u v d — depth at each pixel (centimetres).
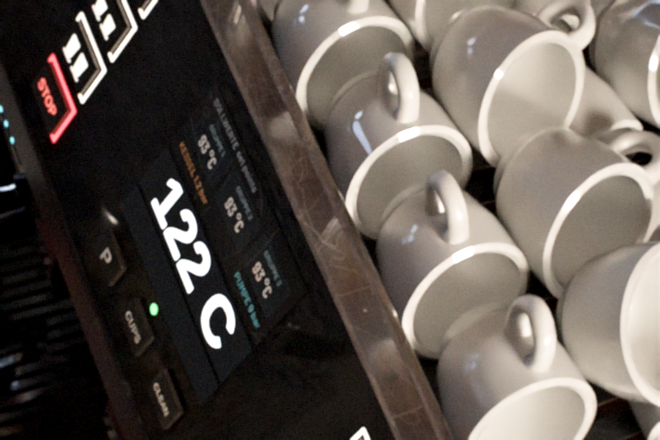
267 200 68.7
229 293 70.5
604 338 62.0
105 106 76.9
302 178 68.0
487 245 64.3
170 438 73.3
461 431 62.9
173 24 73.3
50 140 80.1
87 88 77.8
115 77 76.4
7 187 94.7
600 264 63.6
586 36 68.9
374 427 64.2
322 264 66.1
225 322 70.6
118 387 76.0
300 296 67.2
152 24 74.4
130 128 75.5
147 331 74.0
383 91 67.8
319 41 68.5
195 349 72.0
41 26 80.7
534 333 61.4
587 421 64.7
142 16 74.9
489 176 94.3
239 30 71.2
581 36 68.8
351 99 68.7
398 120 66.6
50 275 85.5
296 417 67.4
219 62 71.0
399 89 65.7
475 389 62.6
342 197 65.8
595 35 74.6
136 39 75.3
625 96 72.7
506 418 67.3
